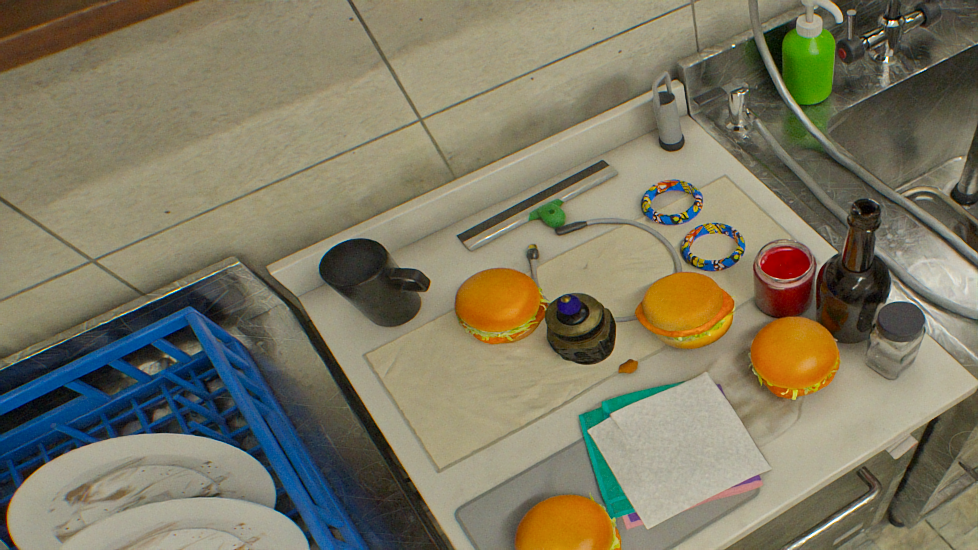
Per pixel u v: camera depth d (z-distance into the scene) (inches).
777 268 36.20
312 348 38.79
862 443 35.37
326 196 38.15
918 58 47.93
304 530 34.26
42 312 34.72
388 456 36.85
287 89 32.93
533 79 39.46
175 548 28.83
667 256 40.77
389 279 36.27
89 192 31.77
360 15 32.26
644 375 37.44
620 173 43.69
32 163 29.76
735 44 43.35
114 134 30.56
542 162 42.34
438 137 39.05
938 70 48.42
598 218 42.19
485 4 34.84
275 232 38.16
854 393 36.60
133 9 17.94
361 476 35.40
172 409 36.86
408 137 38.07
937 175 57.66
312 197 37.76
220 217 35.90
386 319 38.30
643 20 40.35
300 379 37.96
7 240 31.47
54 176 30.56
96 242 33.58
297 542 31.03
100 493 29.41
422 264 41.08
